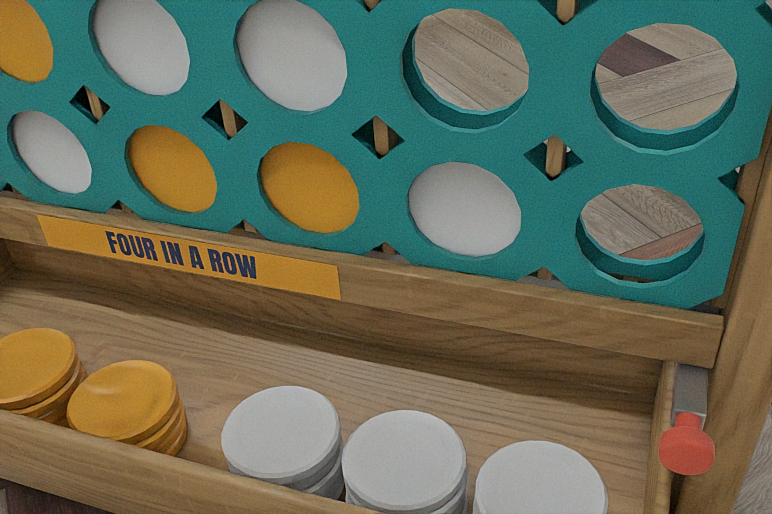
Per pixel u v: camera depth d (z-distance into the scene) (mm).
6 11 627
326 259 639
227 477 664
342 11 518
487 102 1524
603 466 768
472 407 838
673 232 1157
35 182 722
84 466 732
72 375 821
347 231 630
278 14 547
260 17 554
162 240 688
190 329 964
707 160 495
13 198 790
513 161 542
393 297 637
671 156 501
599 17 465
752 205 509
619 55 1662
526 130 525
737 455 609
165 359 925
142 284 1008
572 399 839
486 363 886
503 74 1620
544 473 673
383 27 515
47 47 635
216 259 679
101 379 816
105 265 1010
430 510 661
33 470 774
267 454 707
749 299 523
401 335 905
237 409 749
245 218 659
